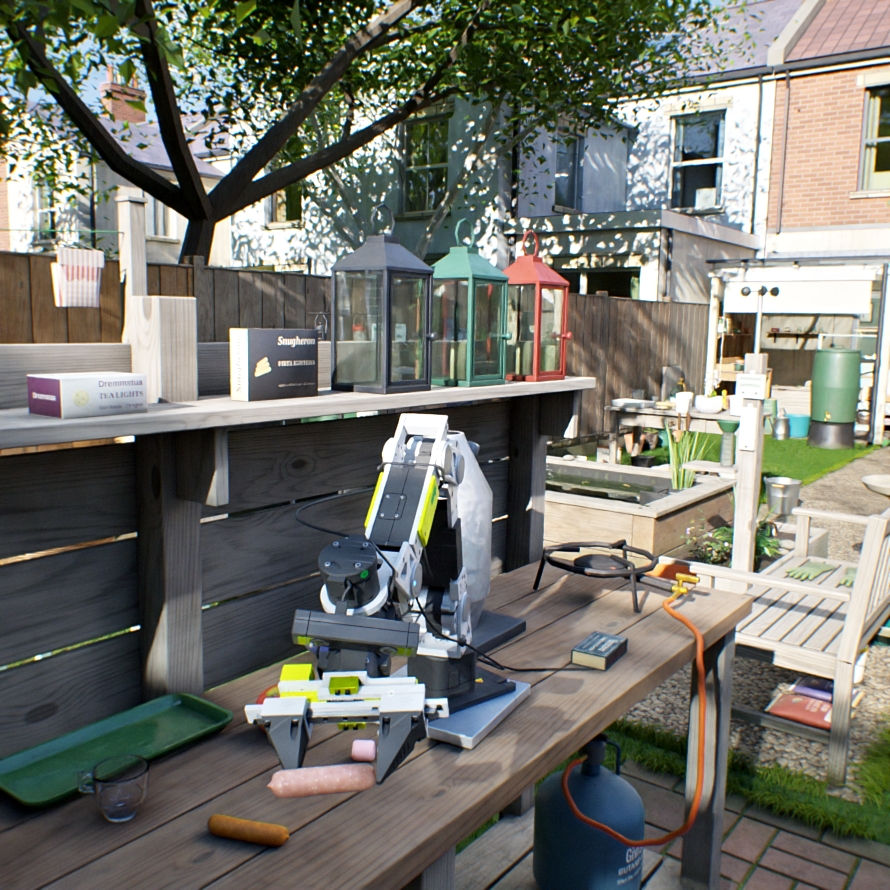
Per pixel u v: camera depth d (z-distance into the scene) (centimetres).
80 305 356.5
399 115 911.7
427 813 106.2
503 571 222.4
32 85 424.5
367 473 176.9
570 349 937.5
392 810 106.7
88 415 108.8
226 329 568.7
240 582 152.8
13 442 98.5
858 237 1340.7
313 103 801.0
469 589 158.1
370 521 107.8
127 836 100.3
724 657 190.6
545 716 133.0
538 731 128.1
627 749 303.7
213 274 557.1
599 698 139.8
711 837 196.3
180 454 130.0
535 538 219.8
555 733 127.6
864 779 289.6
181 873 93.8
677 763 291.7
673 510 479.2
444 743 123.9
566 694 141.1
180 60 402.8
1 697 120.4
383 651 86.5
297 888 91.7
